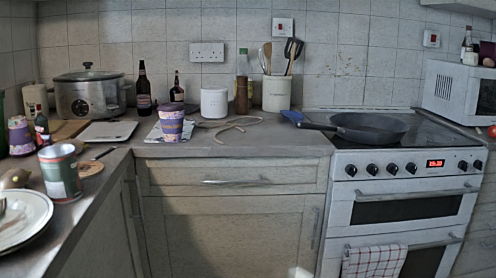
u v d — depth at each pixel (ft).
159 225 3.546
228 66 4.870
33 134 3.250
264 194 3.507
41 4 4.320
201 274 3.842
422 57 5.012
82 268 2.054
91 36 4.562
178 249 3.698
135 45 4.665
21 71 4.121
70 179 2.029
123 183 3.093
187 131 3.669
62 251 1.607
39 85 4.147
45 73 4.672
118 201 2.993
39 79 4.659
